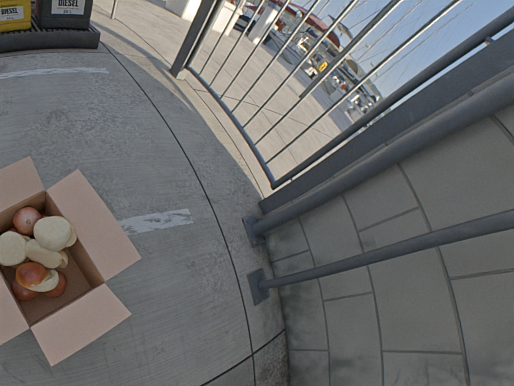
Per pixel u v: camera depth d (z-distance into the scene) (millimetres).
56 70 1021
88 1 819
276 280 558
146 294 660
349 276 296
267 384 530
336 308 344
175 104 966
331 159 340
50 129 862
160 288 666
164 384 570
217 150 871
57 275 553
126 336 622
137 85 1002
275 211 631
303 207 451
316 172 425
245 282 667
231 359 580
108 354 606
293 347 535
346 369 249
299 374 470
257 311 630
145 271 683
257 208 775
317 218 425
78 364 598
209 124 934
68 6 855
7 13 864
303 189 509
